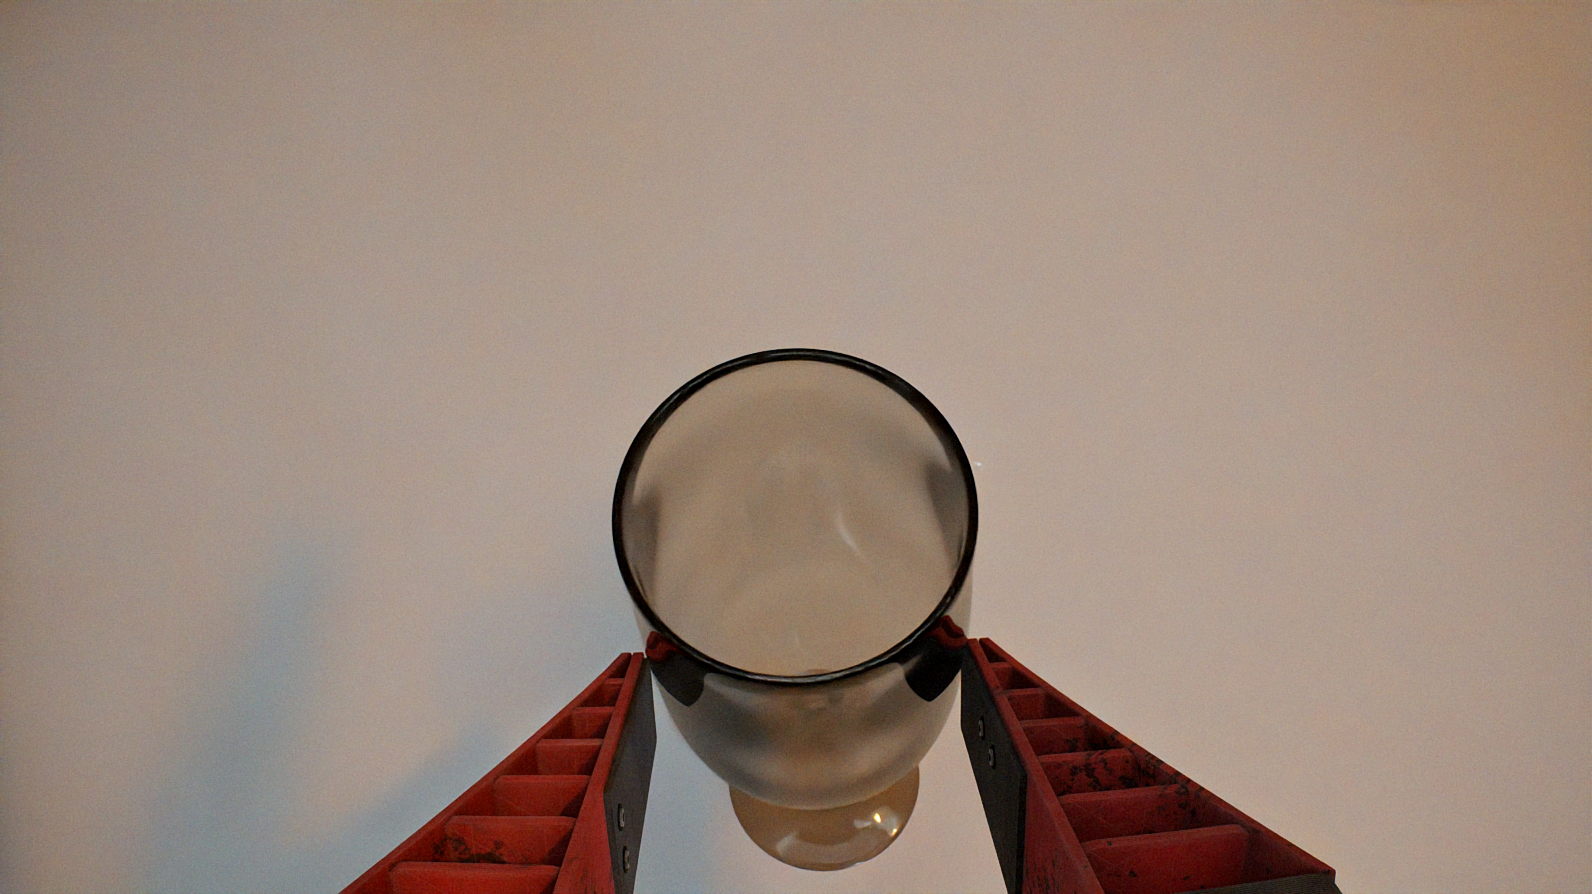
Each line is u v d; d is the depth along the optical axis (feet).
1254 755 1.186
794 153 1.556
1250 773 1.178
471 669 1.253
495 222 1.521
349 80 1.651
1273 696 1.214
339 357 1.436
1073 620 1.262
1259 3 1.676
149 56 1.707
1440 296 1.436
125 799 1.181
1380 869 1.120
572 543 1.318
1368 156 1.541
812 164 1.547
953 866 1.149
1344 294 1.440
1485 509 1.300
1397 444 1.343
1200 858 0.438
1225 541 1.297
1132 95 1.592
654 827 1.174
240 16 1.733
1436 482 1.319
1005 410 1.379
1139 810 0.478
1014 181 1.527
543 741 0.557
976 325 1.431
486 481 1.354
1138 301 1.441
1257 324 1.423
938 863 1.150
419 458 1.370
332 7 1.726
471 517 1.334
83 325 1.474
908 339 1.424
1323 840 1.139
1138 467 1.341
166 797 1.183
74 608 1.287
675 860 1.158
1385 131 1.562
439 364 1.427
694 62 1.636
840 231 1.497
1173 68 1.615
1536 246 1.471
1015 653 1.248
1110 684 1.229
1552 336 1.406
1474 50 1.638
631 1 1.697
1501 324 1.415
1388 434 1.350
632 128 1.584
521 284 1.475
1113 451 1.351
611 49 1.653
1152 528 1.307
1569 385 1.372
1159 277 1.456
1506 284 1.443
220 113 1.637
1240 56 1.626
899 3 1.679
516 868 0.433
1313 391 1.379
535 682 1.246
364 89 1.640
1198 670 1.231
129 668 1.253
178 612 1.285
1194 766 1.184
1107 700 1.221
